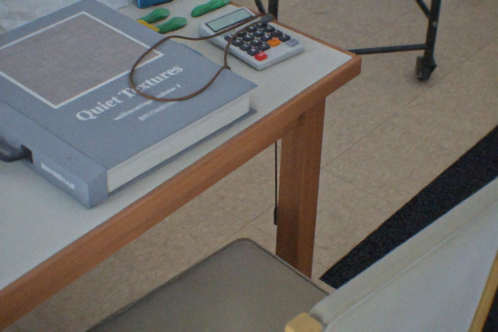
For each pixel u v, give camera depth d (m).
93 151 1.471
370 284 1.125
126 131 1.512
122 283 2.440
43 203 1.456
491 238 1.289
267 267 1.775
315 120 1.838
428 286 1.211
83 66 1.649
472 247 1.251
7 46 1.692
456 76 3.210
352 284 1.122
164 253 2.527
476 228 1.234
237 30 1.823
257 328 1.658
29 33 1.728
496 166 2.834
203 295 1.713
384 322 1.173
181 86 1.611
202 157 1.551
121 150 1.474
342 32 3.408
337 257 2.532
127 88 1.602
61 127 1.515
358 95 3.110
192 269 1.781
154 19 1.864
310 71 1.752
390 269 1.145
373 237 2.586
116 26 1.754
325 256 2.534
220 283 1.737
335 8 3.537
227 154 1.582
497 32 3.435
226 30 1.815
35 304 1.455
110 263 2.494
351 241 2.581
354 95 3.109
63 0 1.917
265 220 2.636
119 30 1.744
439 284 1.231
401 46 3.075
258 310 1.688
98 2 1.820
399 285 1.157
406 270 1.160
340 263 2.506
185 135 1.548
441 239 1.192
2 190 1.476
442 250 1.197
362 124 2.989
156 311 1.687
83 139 1.493
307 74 1.744
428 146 2.911
